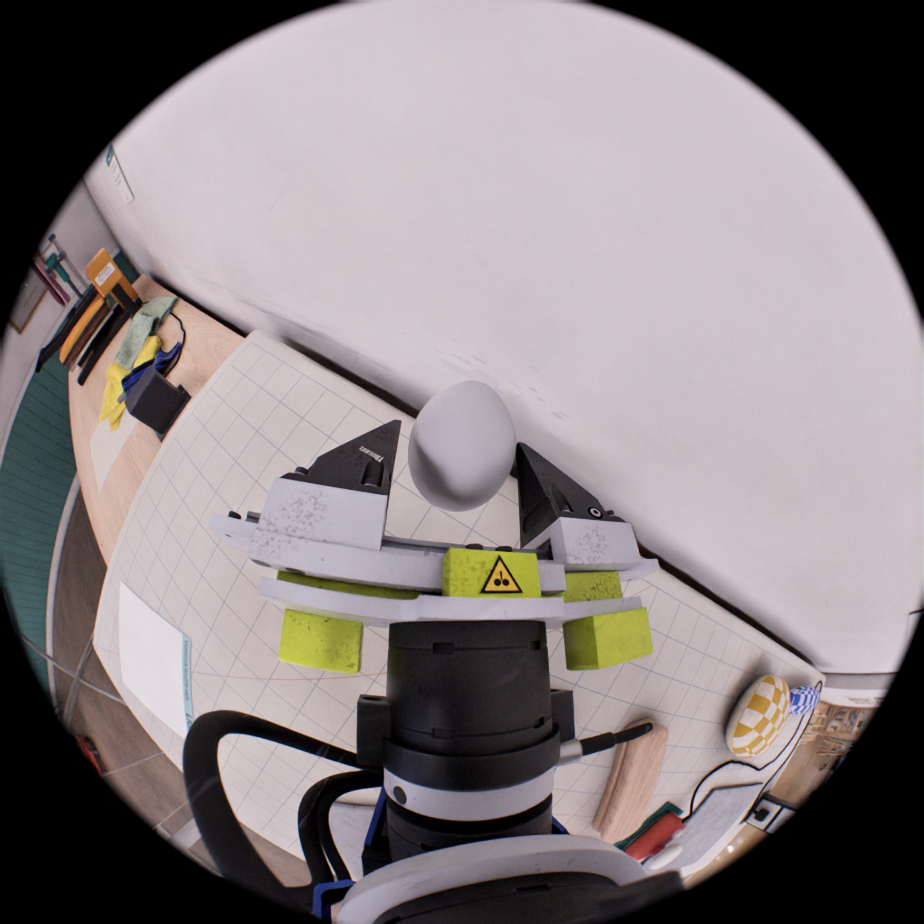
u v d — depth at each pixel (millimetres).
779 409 102
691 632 281
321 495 90
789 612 231
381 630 267
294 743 51
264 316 408
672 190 62
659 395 163
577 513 121
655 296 112
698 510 227
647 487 253
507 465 156
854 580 96
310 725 216
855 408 54
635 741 202
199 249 285
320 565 76
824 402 73
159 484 282
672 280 99
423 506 314
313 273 240
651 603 294
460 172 102
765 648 266
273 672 233
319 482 95
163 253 370
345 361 397
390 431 140
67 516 798
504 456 151
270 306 360
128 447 383
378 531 89
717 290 86
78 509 882
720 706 236
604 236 101
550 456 315
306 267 235
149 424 358
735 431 138
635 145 53
